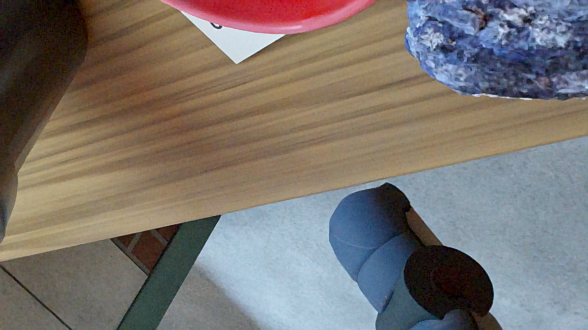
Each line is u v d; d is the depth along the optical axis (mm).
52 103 481
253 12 307
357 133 477
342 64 449
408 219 188
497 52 350
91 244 2042
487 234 1974
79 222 632
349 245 187
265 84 477
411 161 476
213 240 2361
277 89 477
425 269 181
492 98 429
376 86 450
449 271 181
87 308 2012
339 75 454
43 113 474
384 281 183
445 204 1959
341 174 502
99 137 560
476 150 455
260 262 2350
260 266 2362
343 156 492
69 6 483
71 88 538
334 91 463
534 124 431
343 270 2245
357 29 431
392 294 183
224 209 562
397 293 180
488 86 357
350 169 497
